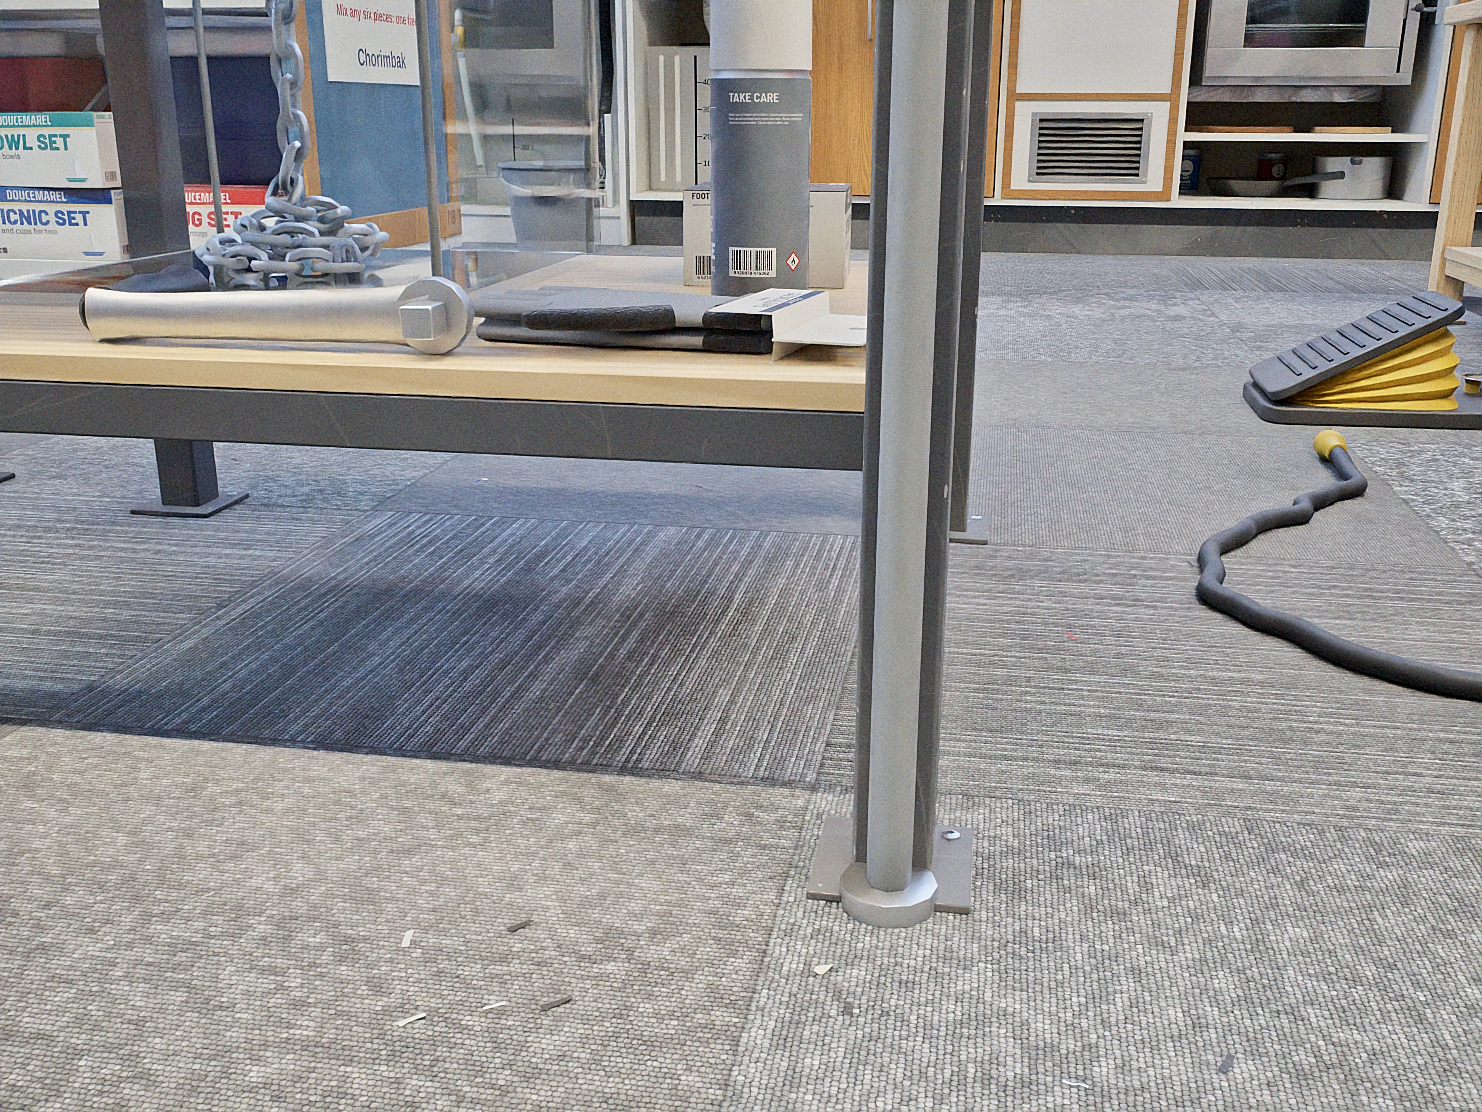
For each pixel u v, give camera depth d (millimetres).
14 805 785
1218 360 2207
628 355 757
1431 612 1097
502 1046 585
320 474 1499
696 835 756
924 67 567
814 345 791
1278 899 696
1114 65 3651
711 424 704
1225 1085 563
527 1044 586
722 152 893
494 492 1431
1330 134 3630
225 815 775
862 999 617
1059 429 1724
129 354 754
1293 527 1320
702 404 701
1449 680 932
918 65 566
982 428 1728
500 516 1347
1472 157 2513
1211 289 3090
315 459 1563
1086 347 2324
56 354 755
